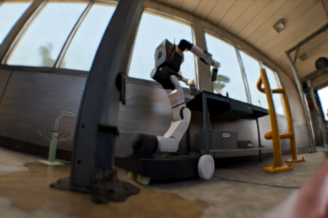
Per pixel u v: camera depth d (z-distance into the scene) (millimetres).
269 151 2679
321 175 171
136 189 617
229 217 319
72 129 1410
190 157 1078
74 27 1740
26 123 1145
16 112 1099
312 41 2679
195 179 986
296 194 133
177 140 1137
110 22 806
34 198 252
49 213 217
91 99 637
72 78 1556
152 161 787
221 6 2602
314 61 3473
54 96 1398
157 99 1956
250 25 2967
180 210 406
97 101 647
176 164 847
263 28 2937
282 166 915
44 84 1363
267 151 2644
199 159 1026
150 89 1958
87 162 551
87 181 525
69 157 1271
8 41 1151
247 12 2596
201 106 1934
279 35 2986
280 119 3300
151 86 1975
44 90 1349
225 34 3288
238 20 2906
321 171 197
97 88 664
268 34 3088
